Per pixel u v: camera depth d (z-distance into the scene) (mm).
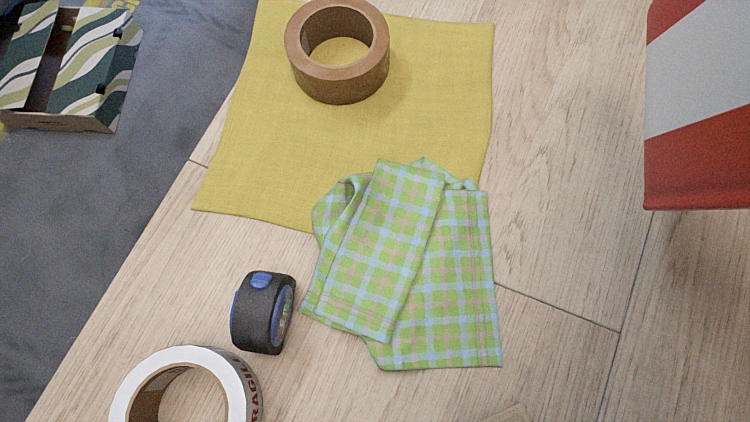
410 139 487
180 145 1474
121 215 1402
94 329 431
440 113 496
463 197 455
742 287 434
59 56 1584
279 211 463
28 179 1445
